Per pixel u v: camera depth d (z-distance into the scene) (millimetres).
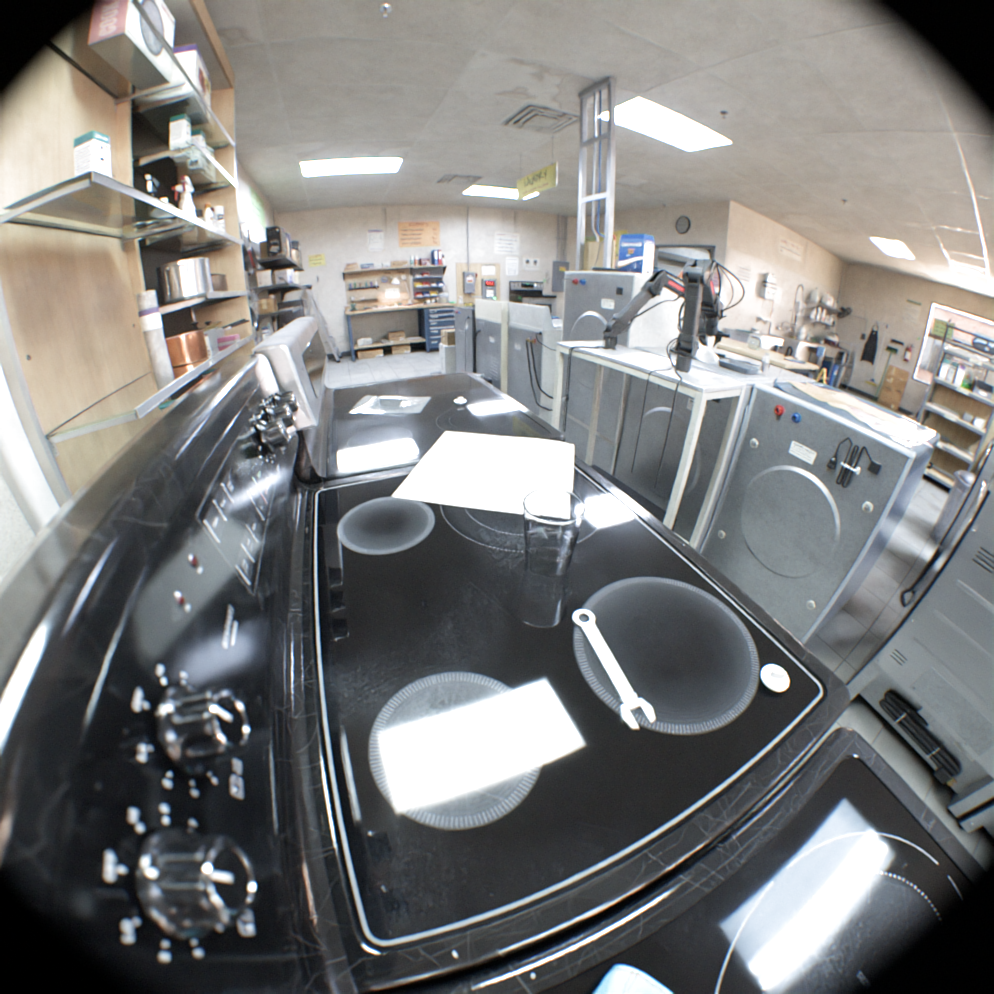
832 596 1081
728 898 158
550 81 1710
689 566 507
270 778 177
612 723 316
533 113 2227
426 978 128
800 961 92
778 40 773
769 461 1301
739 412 1349
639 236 1718
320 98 1728
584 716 325
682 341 1248
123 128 630
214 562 230
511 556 537
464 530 590
